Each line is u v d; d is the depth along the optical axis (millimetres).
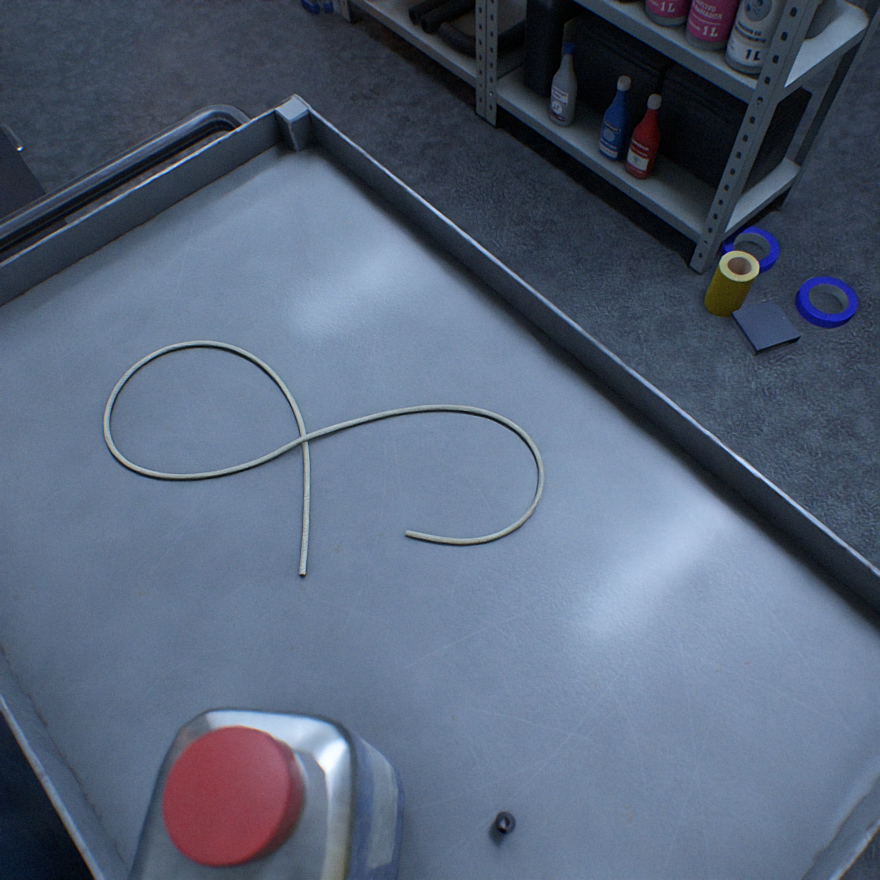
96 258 558
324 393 495
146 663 415
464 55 1832
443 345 511
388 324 521
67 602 433
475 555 439
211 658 415
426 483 462
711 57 1275
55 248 537
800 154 1600
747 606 420
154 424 488
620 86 1494
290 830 216
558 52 1647
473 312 523
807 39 1290
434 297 531
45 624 428
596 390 490
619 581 429
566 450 470
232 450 477
